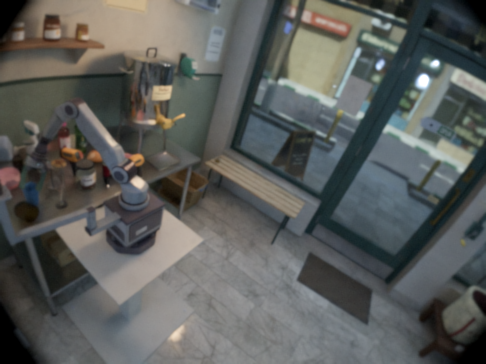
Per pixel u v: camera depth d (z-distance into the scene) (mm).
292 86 11623
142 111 1448
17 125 1138
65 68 1220
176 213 2080
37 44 913
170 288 1743
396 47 10154
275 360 1532
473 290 1735
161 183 2536
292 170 3321
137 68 1315
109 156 908
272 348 1596
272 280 2083
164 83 1424
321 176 4146
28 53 1016
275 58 13234
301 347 1656
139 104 1422
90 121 855
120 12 1312
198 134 2659
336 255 2589
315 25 11530
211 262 2047
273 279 2095
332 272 2358
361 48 11119
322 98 11452
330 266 2419
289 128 5506
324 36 11666
